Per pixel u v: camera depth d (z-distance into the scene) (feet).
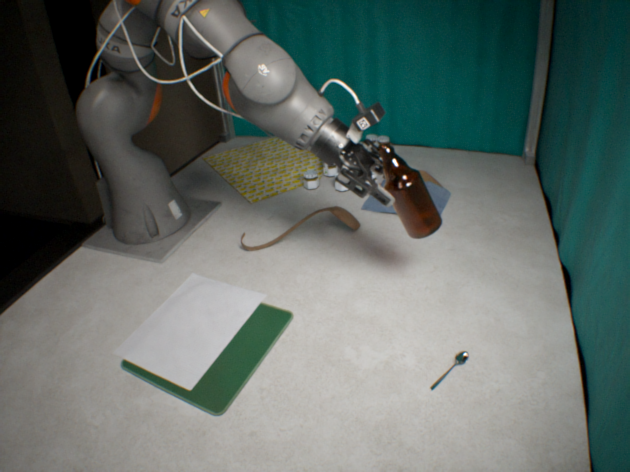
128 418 2.096
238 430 2.024
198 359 2.434
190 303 2.878
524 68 4.104
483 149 4.810
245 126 5.824
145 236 3.522
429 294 2.793
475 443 1.840
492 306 2.633
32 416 2.085
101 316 2.831
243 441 1.967
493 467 1.717
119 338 2.634
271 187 4.375
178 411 2.135
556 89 3.575
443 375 2.190
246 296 2.906
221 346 2.516
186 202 4.159
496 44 4.075
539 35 3.736
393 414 2.040
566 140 3.223
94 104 2.885
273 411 2.113
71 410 2.134
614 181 1.998
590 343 2.108
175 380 2.303
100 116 2.924
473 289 2.793
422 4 4.141
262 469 1.832
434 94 4.659
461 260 3.080
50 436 1.976
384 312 2.686
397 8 4.247
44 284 3.204
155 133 9.681
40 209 9.885
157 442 1.969
